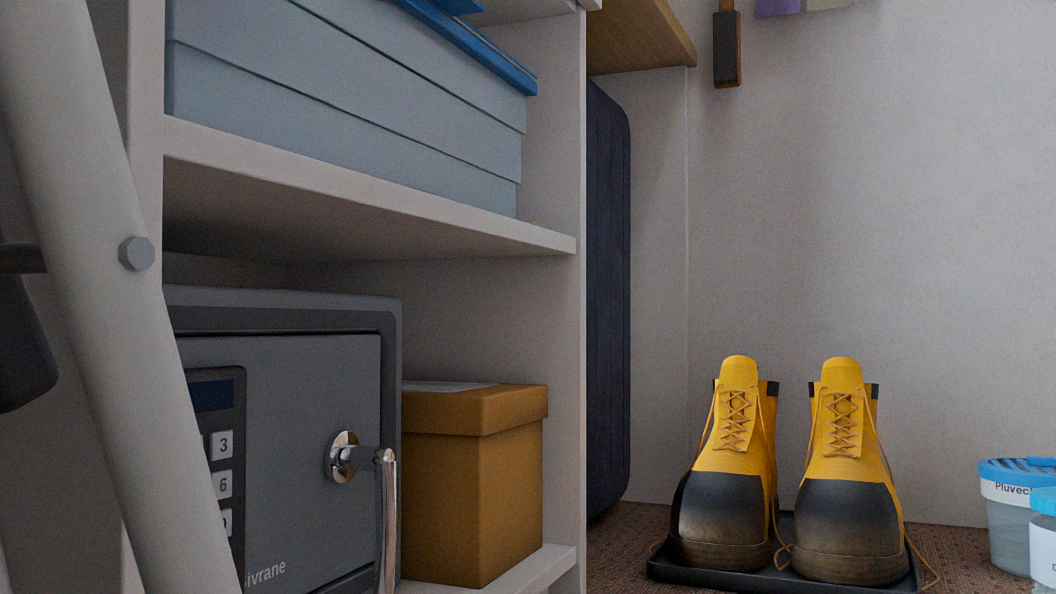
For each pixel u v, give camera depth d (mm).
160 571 197
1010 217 1167
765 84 1303
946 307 1196
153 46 329
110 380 182
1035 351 1152
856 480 924
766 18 1305
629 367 1297
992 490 965
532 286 845
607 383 1186
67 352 328
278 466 550
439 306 887
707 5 1342
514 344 851
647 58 1295
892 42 1233
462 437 693
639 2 1069
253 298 526
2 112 169
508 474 739
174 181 402
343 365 620
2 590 179
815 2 1232
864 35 1248
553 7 818
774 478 1107
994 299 1173
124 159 180
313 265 953
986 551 1051
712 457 1014
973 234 1185
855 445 987
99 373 182
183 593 199
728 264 1319
